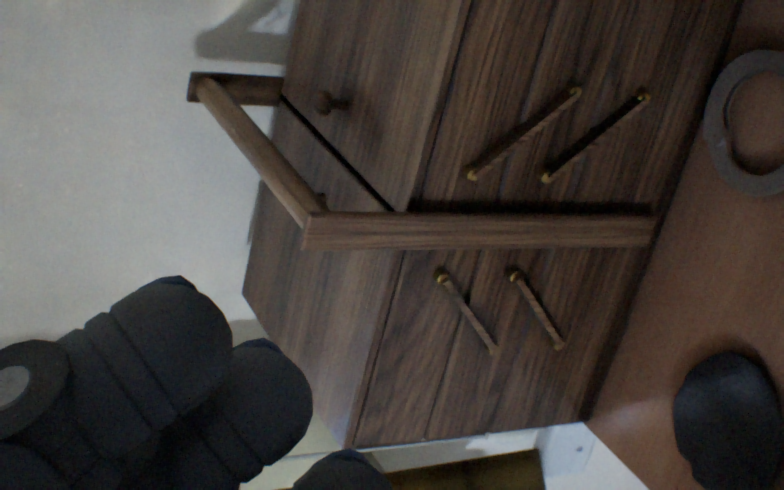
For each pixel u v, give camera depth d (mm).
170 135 769
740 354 618
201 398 161
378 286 612
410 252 600
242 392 176
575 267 665
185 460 174
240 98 729
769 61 594
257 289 770
